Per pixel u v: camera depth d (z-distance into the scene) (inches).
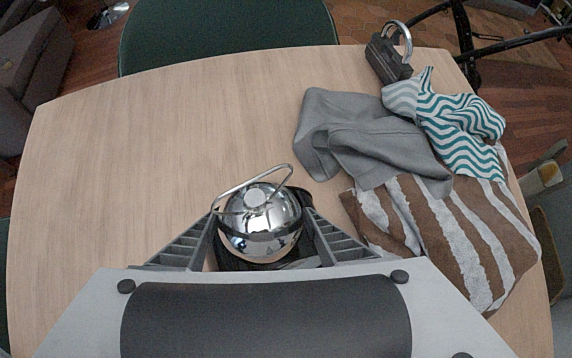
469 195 10.46
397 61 12.25
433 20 64.85
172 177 11.80
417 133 11.79
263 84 13.86
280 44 26.66
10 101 33.17
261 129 12.78
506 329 9.07
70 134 12.73
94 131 12.77
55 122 13.10
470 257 8.19
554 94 58.06
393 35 44.16
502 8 71.97
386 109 13.28
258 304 2.01
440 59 15.42
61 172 11.83
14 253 10.00
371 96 13.35
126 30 19.54
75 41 60.44
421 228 9.34
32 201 11.16
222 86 13.80
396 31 43.99
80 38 60.81
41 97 42.94
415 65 14.95
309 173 11.82
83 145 12.45
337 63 14.62
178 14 22.22
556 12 80.89
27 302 9.13
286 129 12.80
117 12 63.60
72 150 12.33
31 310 9.01
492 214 9.46
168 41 23.56
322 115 12.76
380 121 11.78
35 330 8.65
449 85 14.48
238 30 25.54
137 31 20.42
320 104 12.93
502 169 11.26
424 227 9.31
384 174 10.83
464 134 11.12
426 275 3.02
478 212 9.63
